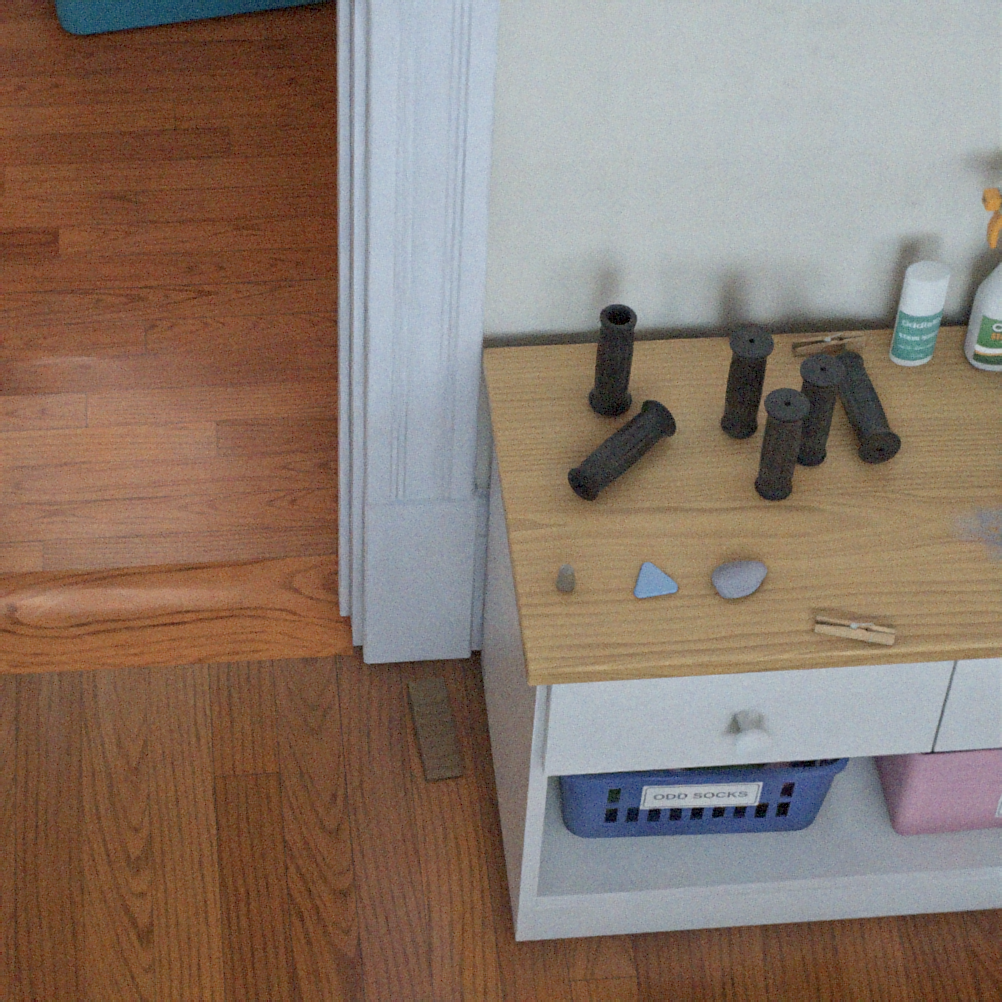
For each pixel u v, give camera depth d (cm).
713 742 271.1
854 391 276.4
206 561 328.4
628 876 294.0
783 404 263.6
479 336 282.8
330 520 333.1
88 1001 290.7
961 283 287.6
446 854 304.1
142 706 314.8
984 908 302.5
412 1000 292.5
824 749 273.9
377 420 290.4
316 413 343.8
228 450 339.4
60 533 330.1
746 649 259.9
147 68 382.4
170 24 388.4
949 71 265.9
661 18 257.4
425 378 287.0
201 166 370.7
